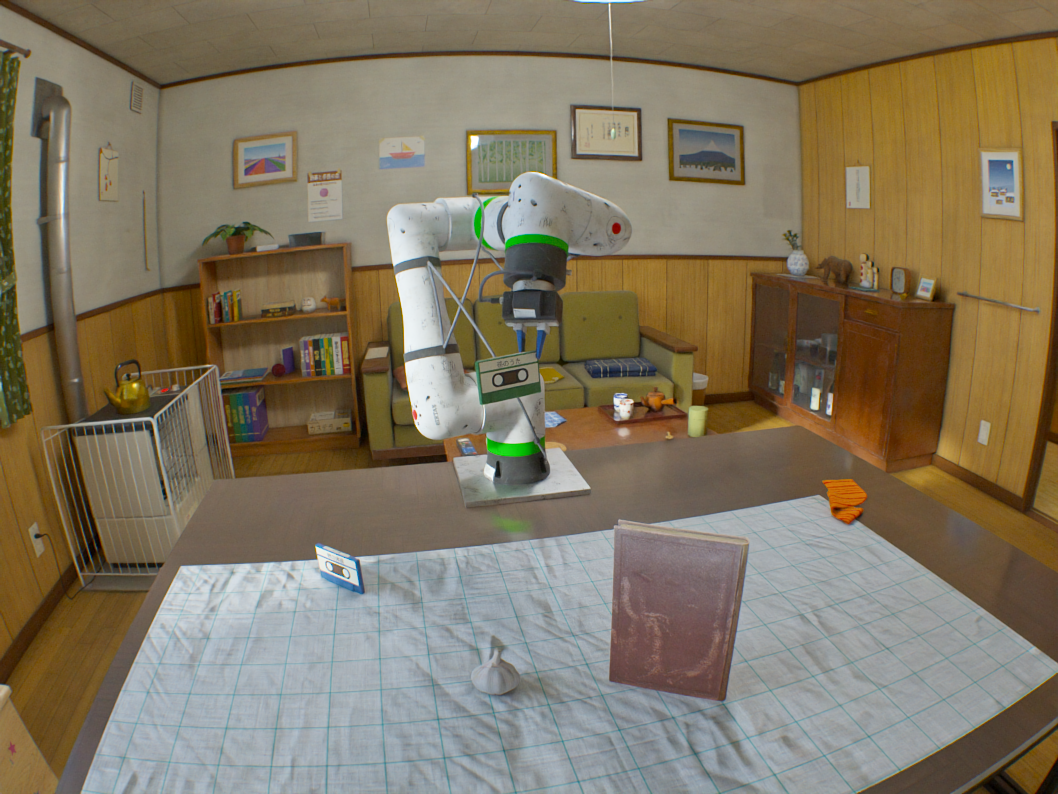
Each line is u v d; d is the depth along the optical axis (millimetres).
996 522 2531
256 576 1059
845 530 1195
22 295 1855
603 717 742
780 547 1151
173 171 3373
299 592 1018
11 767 799
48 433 2068
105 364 2704
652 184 4125
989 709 632
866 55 3133
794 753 643
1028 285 2463
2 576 1558
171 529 2257
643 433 2650
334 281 3809
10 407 1626
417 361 1320
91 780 517
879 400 3161
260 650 849
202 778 578
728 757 653
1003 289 2643
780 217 4396
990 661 727
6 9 1293
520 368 1000
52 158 1880
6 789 743
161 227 3450
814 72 3767
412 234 1317
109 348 2758
